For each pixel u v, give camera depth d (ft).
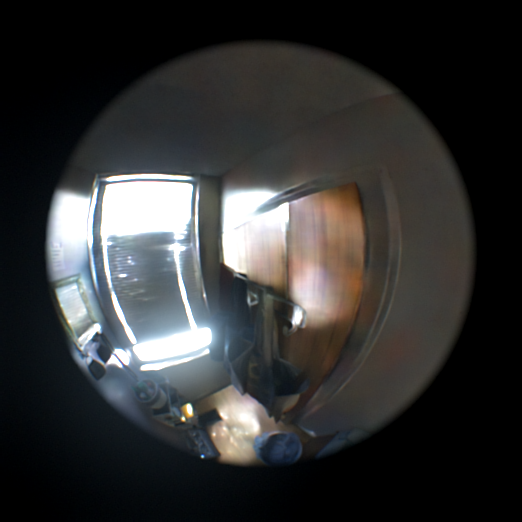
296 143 0.805
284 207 0.776
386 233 0.415
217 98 0.326
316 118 0.525
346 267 0.458
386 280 0.422
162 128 0.484
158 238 1.888
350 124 0.366
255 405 1.858
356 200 0.372
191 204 2.509
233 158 1.522
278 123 0.656
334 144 0.545
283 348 0.937
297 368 0.726
